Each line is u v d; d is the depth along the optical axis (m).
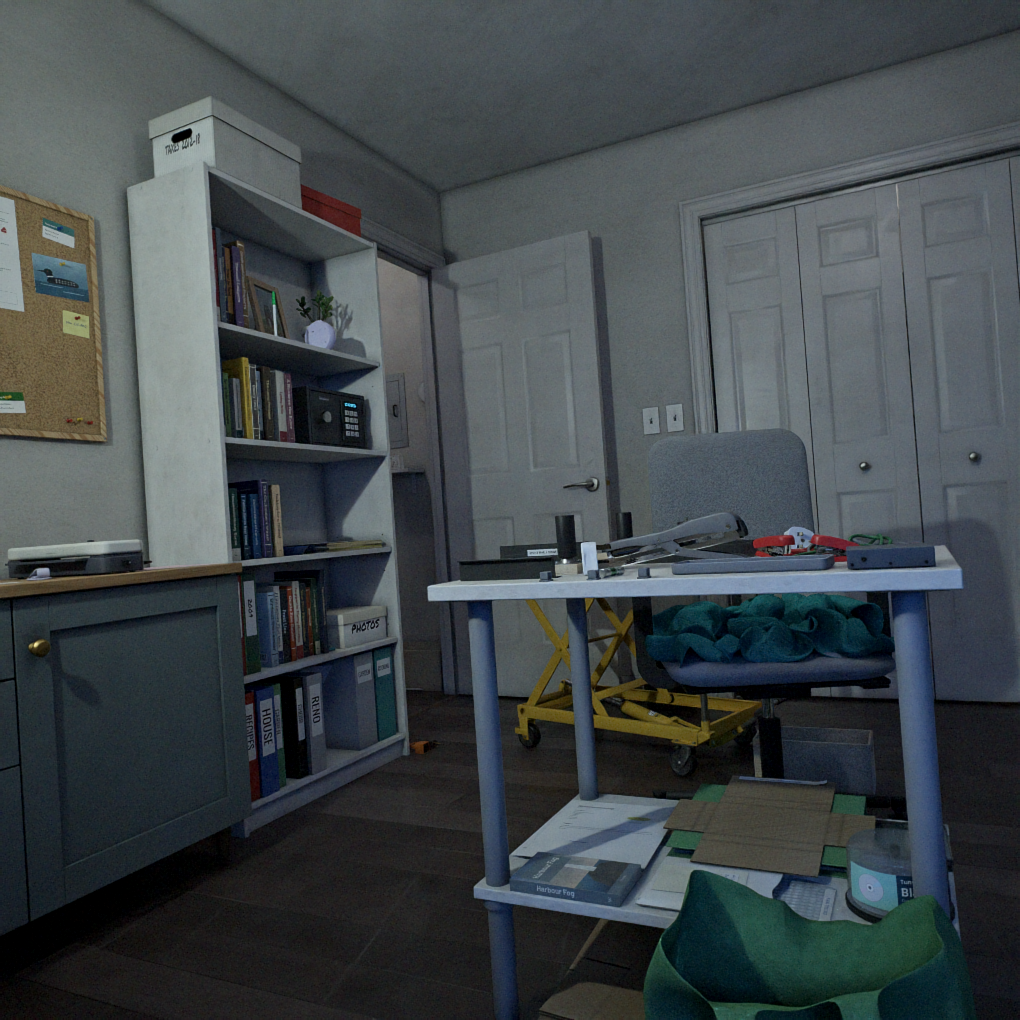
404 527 4.436
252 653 2.304
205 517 2.233
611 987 1.345
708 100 3.291
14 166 2.068
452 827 2.161
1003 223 2.994
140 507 2.335
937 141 3.042
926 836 1.016
